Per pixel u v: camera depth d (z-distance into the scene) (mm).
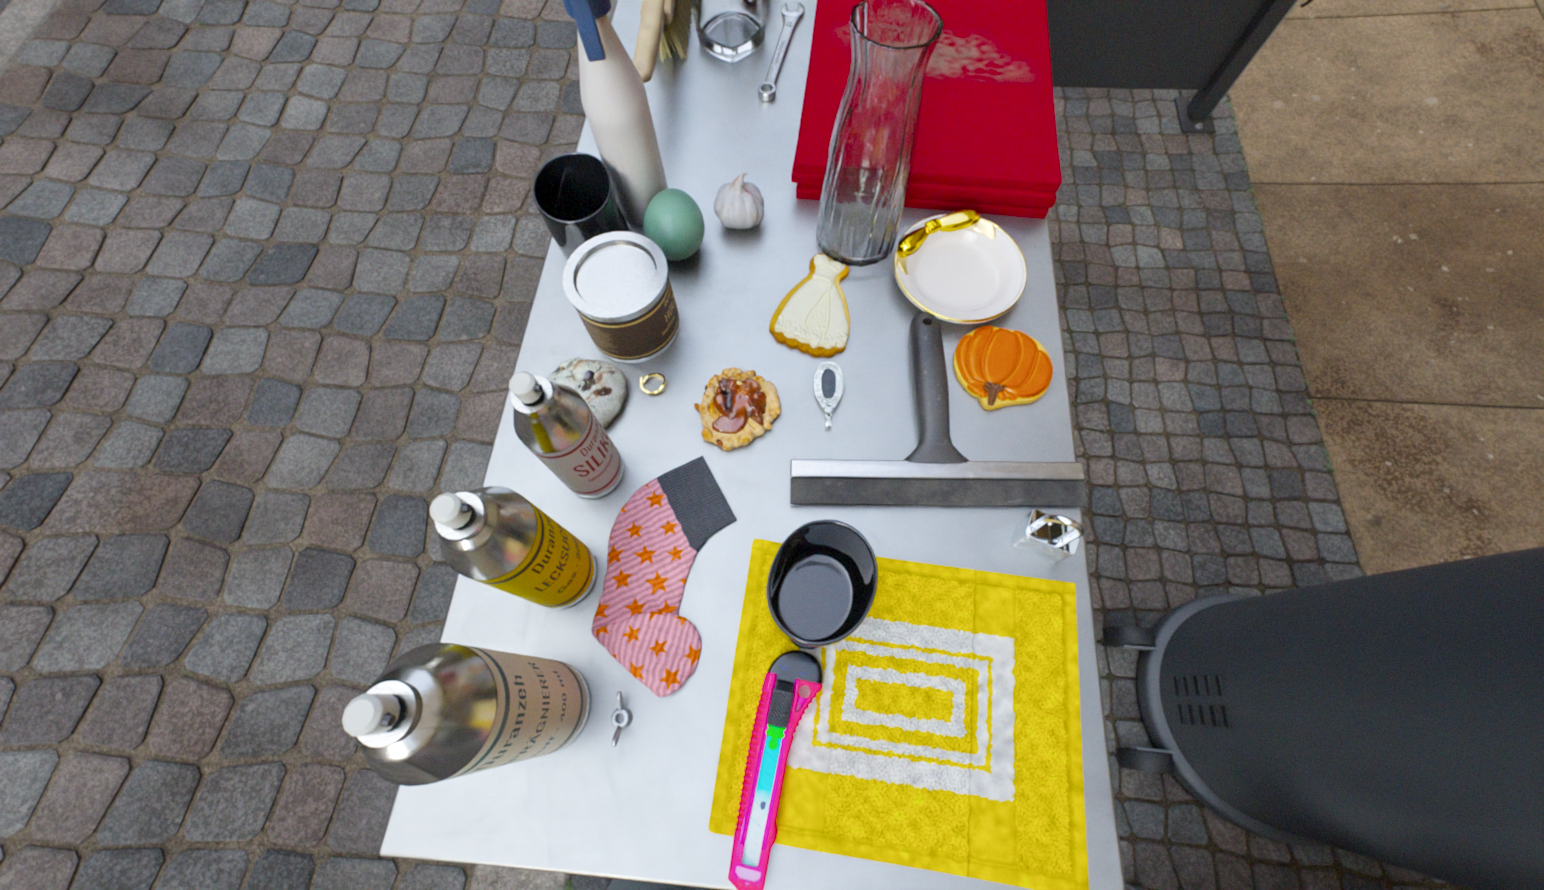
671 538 491
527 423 391
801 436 527
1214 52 1721
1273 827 1109
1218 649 1078
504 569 351
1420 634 751
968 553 485
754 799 413
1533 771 640
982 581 473
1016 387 531
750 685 448
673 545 489
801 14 733
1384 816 814
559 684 393
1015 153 586
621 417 538
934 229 574
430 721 271
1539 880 690
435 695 276
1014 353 543
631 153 536
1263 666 962
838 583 470
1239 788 1059
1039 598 467
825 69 637
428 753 273
